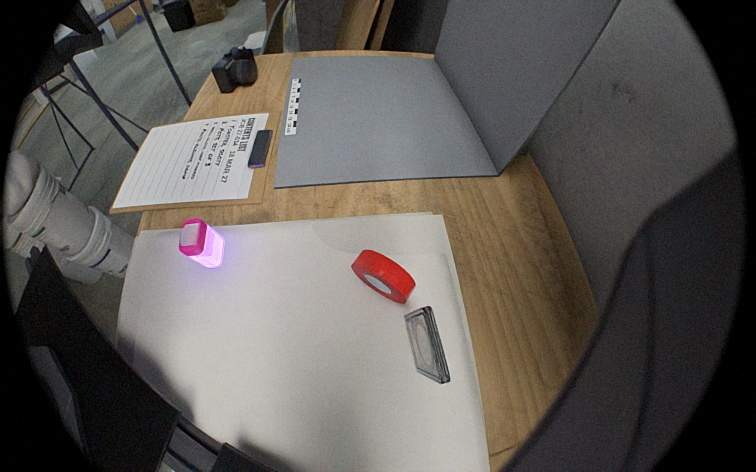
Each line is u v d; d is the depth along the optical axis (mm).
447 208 367
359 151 399
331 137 410
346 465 180
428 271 284
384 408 211
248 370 215
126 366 157
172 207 322
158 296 236
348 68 531
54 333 145
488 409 237
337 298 261
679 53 127
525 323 290
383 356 236
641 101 206
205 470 132
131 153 1427
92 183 1270
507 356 269
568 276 328
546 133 403
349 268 278
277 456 177
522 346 275
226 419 187
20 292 745
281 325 241
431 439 197
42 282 166
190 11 2545
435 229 313
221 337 227
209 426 180
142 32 2867
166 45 2399
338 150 397
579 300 310
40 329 138
